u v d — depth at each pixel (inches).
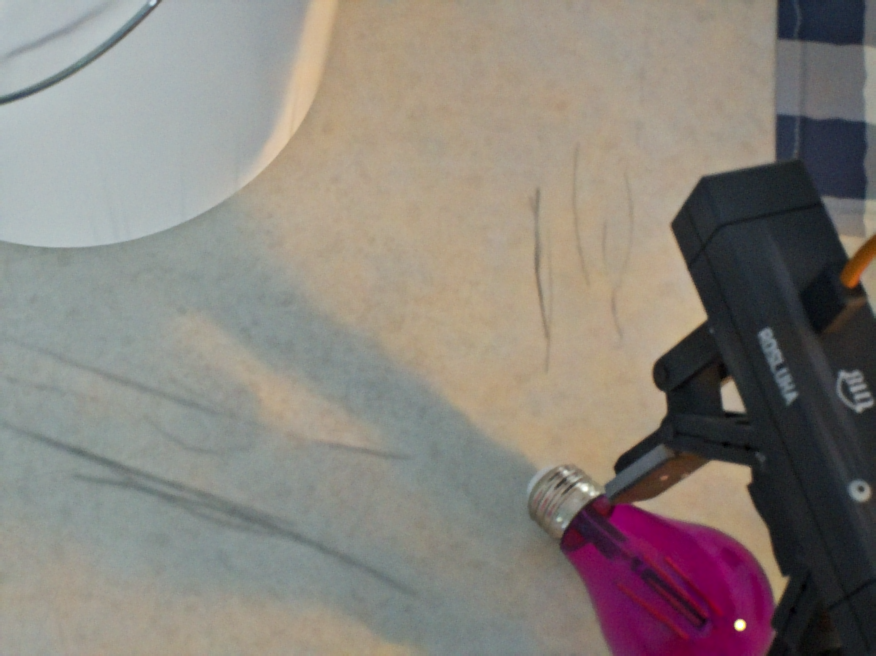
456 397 25.56
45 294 26.47
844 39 27.53
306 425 25.49
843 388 16.02
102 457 25.44
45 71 20.72
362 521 24.90
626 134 27.09
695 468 22.88
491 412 25.45
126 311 26.31
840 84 27.23
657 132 27.08
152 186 24.86
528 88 27.48
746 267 16.51
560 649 24.09
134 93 21.82
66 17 19.52
